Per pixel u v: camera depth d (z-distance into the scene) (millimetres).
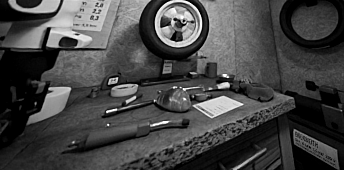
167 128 299
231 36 1225
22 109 238
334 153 767
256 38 1424
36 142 250
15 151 228
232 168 296
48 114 336
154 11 647
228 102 448
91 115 352
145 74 760
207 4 1171
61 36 289
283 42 1513
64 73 588
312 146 848
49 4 258
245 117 357
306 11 1374
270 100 473
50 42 277
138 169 214
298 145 904
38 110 254
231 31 1243
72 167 199
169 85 649
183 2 762
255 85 550
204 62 993
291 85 1349
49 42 276
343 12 967
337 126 825
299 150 894
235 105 425
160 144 249
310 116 956
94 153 226
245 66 1217
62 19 299
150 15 625
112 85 586
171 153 244
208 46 1053
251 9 1523
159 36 632
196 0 804
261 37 1479
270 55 1478
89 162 208
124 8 795
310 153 842
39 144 245
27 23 260
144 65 769
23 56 256
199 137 278
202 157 297
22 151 228
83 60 634
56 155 221
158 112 374
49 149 233
